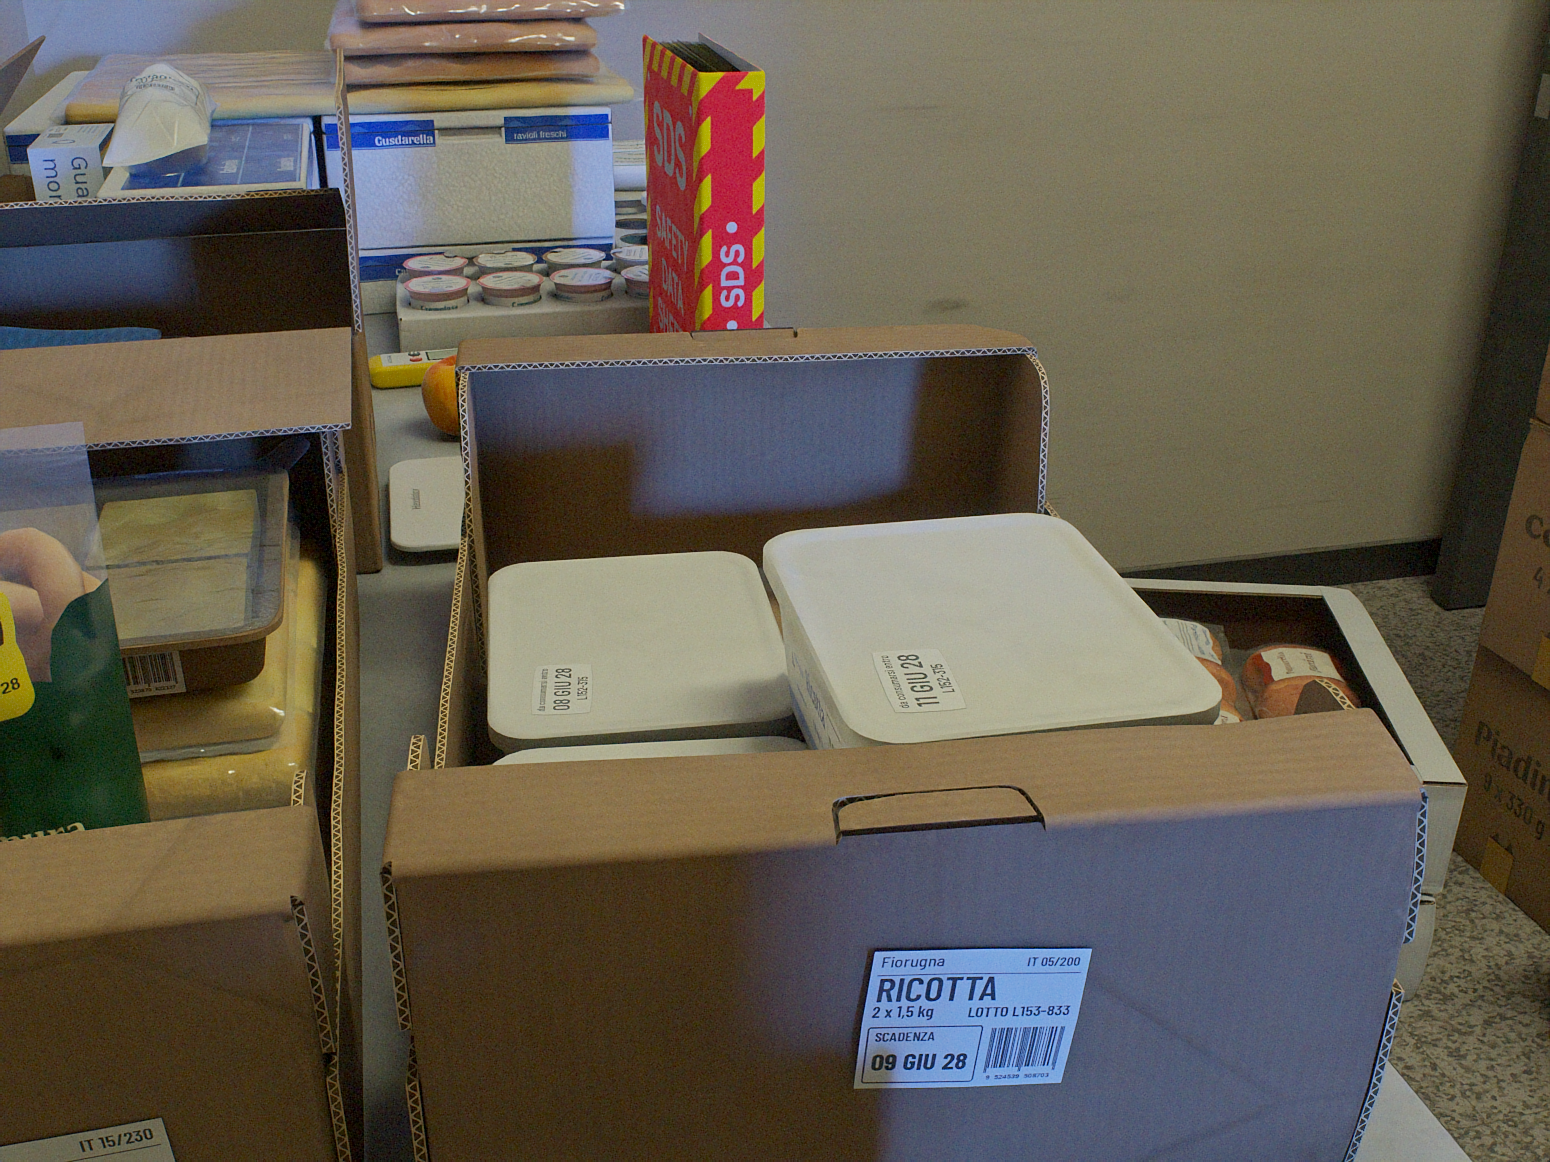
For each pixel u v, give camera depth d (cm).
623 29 209.6
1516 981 182.7
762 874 50.4
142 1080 52.2
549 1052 52.6
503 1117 53.6
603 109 164.6
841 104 221.2
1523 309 245.9
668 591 89.1
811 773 53.8
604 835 50.1
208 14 196.4
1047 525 76.9
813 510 105.7
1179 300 247.7
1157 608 214.4
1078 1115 57.3
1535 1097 165.7
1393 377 264.0
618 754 73.4
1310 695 61.4
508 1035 52.0
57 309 125.7
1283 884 53.6
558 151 165.3
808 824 50.8
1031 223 236.0
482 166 164.1
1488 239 256.9
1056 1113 57.1
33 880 51.2
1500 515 262.6
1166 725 60.8
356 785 81.7
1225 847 52.6
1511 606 189.0
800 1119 55.6
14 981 49.3
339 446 99.2
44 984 49.6
